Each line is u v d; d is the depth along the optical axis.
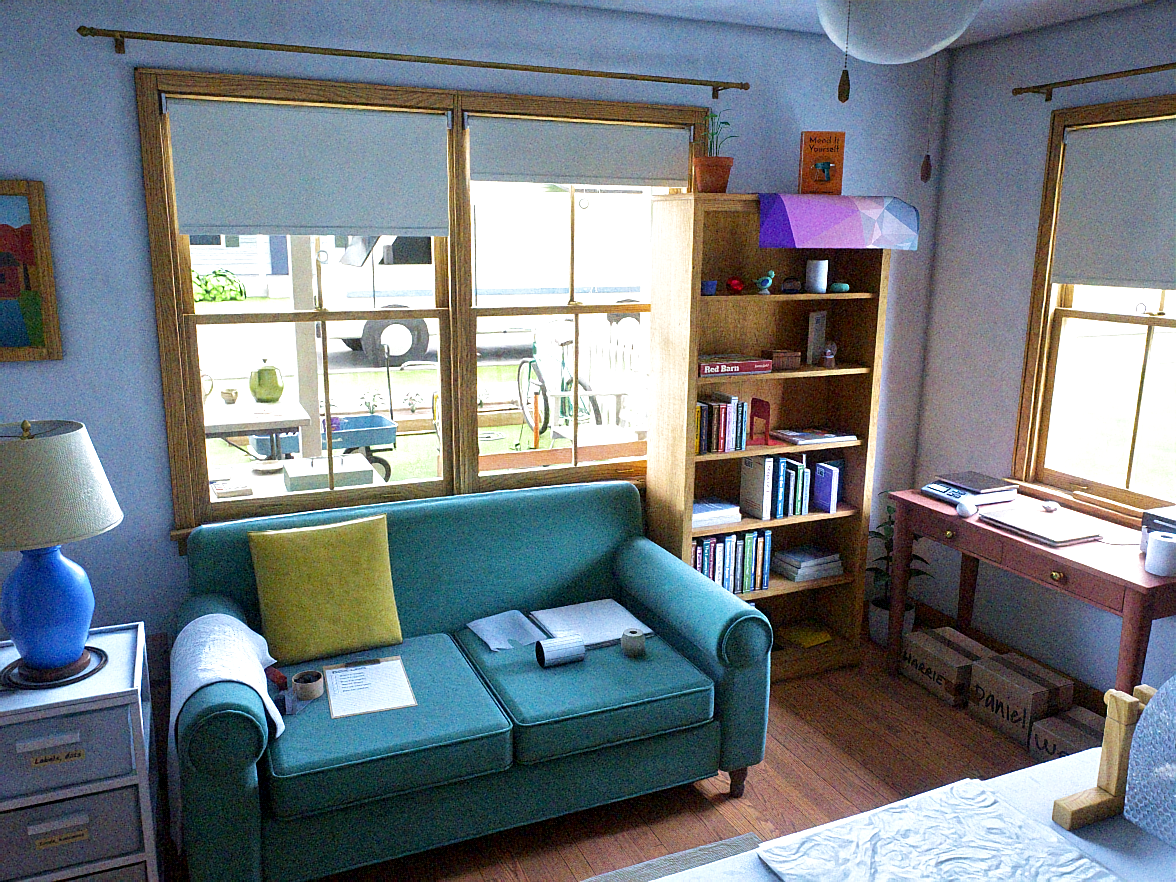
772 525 3.456
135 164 2.673
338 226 2.915
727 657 2.664
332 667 2.723
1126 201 3.093
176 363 2.811
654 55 3.238
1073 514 3.263
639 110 3.243
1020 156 3.482
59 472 2.003
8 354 2.617
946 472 3.947
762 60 3.410
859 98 3.612
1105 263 3.180
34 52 2.523
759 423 3.654
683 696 2.623
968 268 3.751
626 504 3.308
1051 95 3.338
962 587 3.729
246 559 2.805
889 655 3.634
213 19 2.677
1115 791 1.547
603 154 3.219
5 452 1.953
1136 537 3.018
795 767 3.010
